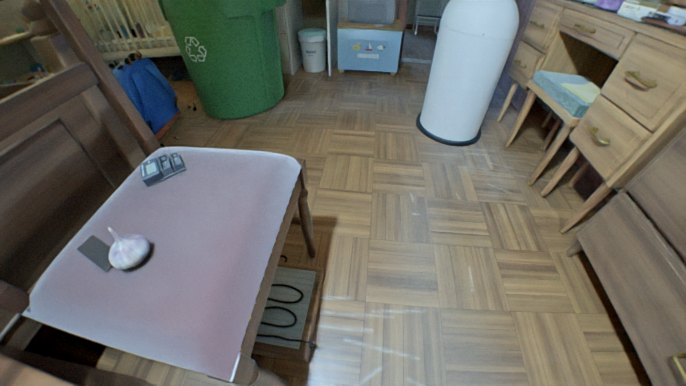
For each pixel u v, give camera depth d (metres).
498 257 0.865
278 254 0.468
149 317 0.294
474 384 0.595
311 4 2.015
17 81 1.323
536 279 0.798
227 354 0.294
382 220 0.993
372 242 0.923
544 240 0.909
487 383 0.594
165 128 1.462
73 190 0.478
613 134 0.671
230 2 1.078
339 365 0.641
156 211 0.425
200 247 0.366
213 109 1.503
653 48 0.542
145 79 1.268
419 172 1.189
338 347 0.674
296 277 0.765
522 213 1.007
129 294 0.311
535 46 1.078
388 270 0.843
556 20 0.927
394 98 1.733
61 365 0.356
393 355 0.657
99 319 0.293
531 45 1.206
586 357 0.615
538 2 1.041
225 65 1.287
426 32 3.219
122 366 0.608
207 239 0.377
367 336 0.695
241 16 1.159
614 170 0.668
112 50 1.836
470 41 0.985
